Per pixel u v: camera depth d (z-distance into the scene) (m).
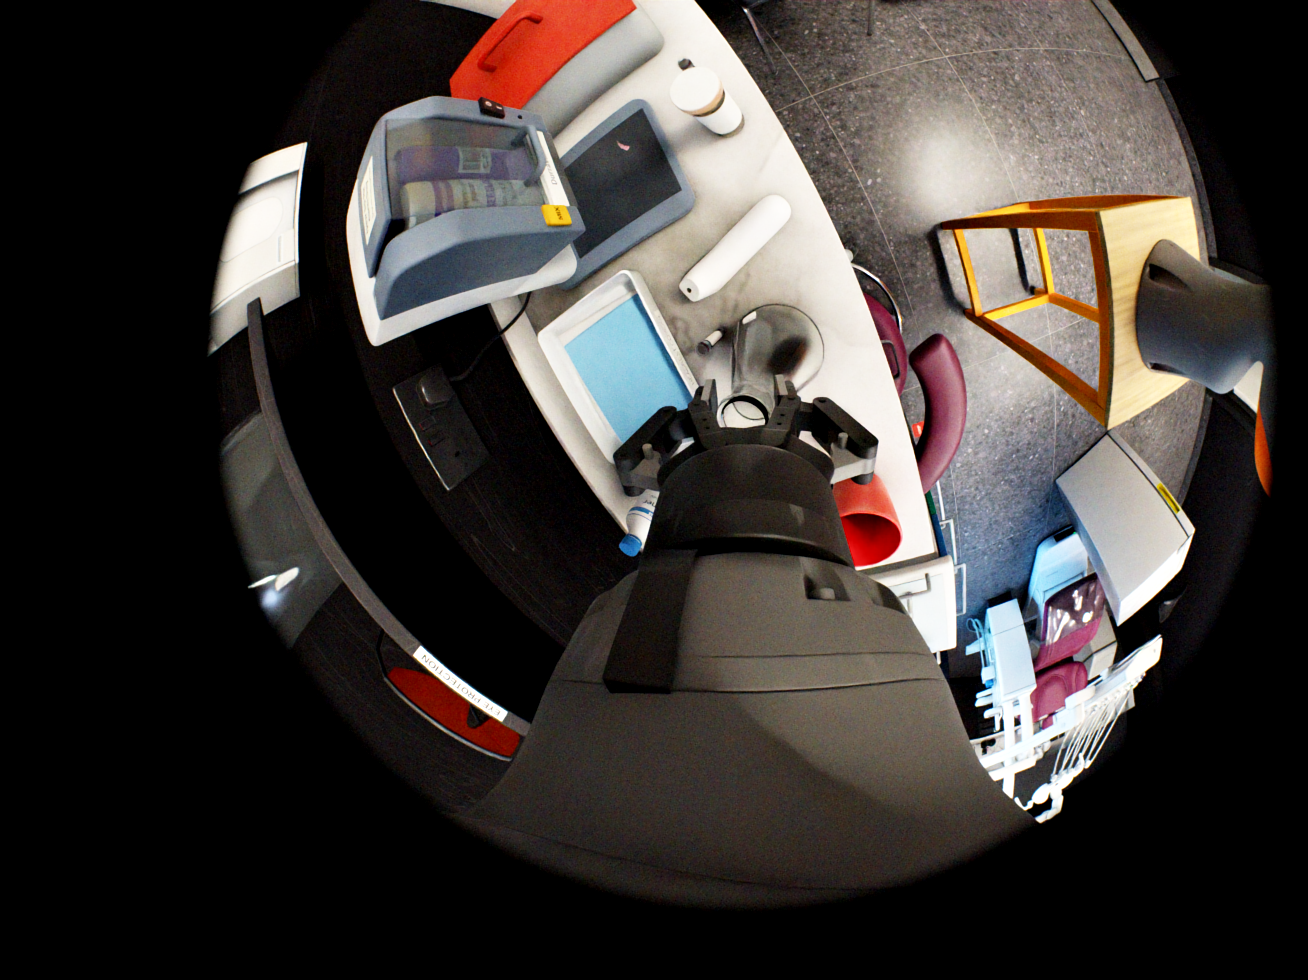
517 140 0.191
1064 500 1.173
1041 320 1.007
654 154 0.316
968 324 1.112
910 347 1.209
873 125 0.925
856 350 0.374
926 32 0.676
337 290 0.176
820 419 0.199
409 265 0.122
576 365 0.475
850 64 0.836
